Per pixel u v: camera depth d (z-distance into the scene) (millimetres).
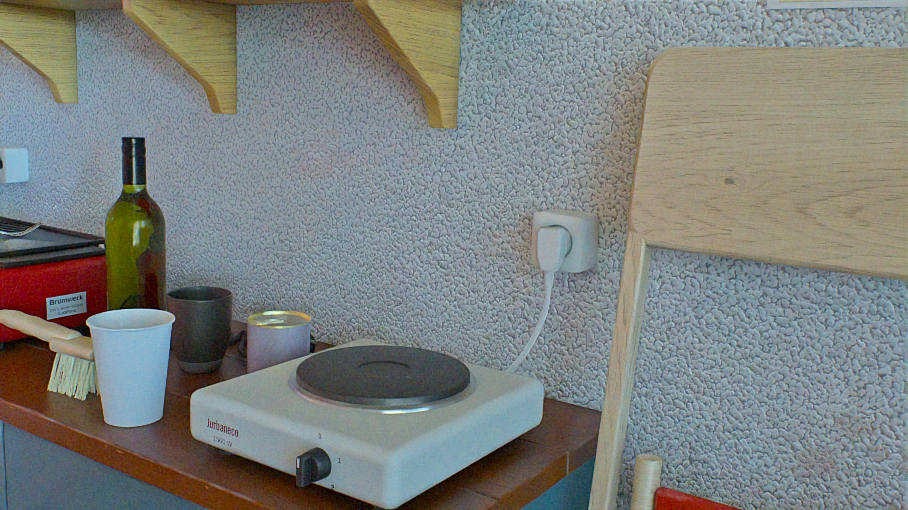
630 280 910
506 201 1095
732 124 862
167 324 944
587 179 1030
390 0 981
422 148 1157
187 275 1452
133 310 996
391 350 993
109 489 934
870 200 791
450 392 871
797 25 882
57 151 1614
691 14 940
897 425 875
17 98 1665
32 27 1472
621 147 1002
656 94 906
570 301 1062
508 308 1113
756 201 846
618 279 1024
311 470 767
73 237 1387
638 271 907
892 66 787
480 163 1110
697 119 881
